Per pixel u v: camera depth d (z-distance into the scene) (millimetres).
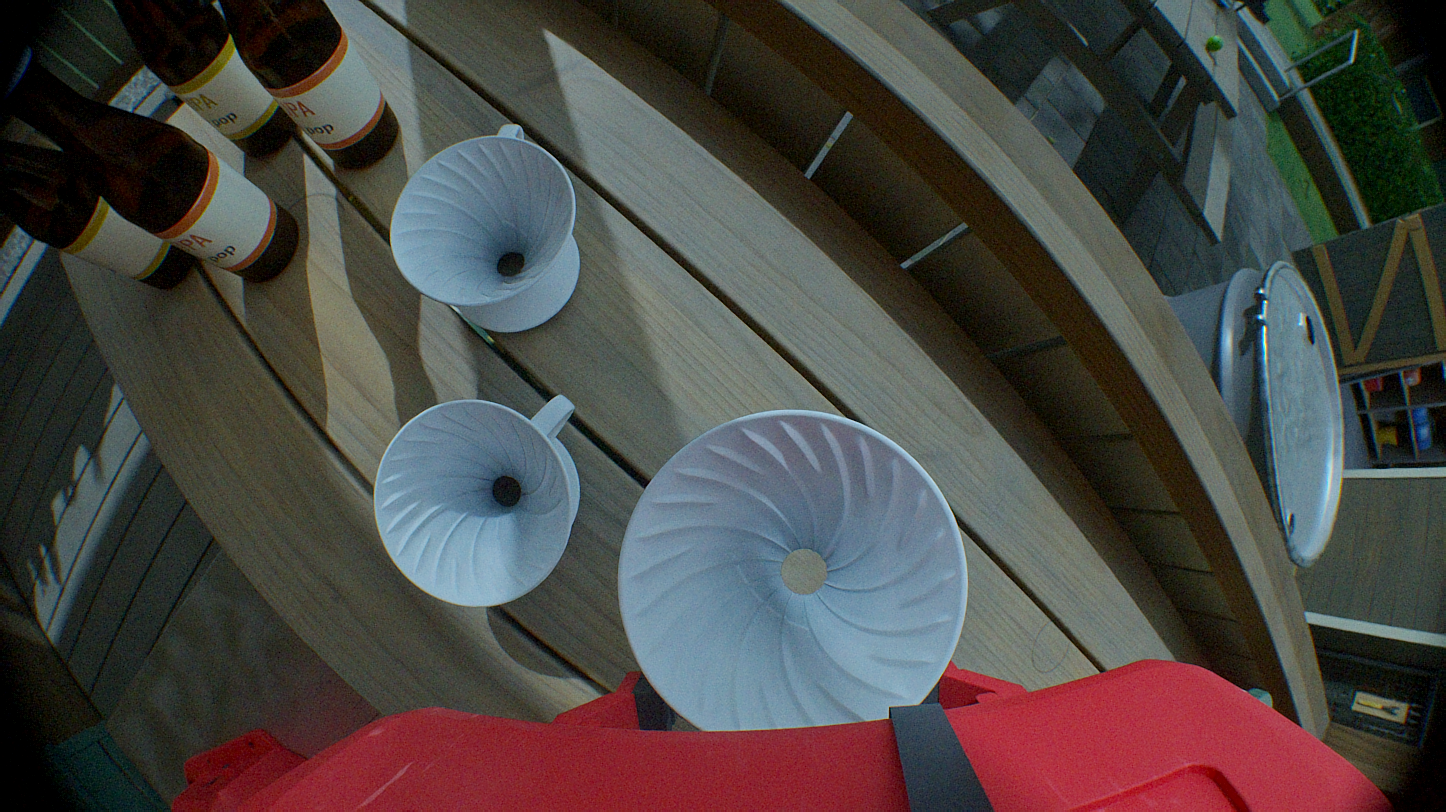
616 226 307
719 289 319
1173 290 1707
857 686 120
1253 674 404
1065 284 257
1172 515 367
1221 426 283
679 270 313
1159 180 1810
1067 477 368
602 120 313
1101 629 365
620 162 313
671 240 314
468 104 293
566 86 310
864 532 152
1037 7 1207
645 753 80
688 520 150
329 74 188
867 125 273
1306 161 2929
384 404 263
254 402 240
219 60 166
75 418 739
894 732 79
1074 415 387
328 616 237
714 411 307
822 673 132
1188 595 426
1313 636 1608
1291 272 582
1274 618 297
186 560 818
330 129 220
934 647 109
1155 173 1383
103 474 759
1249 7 1271
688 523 150
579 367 292
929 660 107
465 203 236
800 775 70
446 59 293
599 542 284
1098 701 71
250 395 239
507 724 89
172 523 819
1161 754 50
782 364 320
